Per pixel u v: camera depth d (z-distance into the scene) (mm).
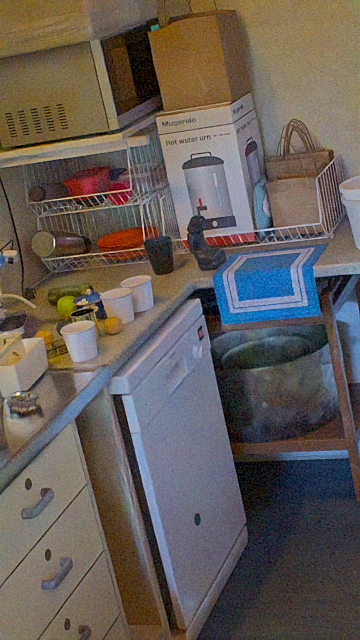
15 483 2470
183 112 3599
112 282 3618
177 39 3525
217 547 3433
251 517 3887
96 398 2913
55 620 2581
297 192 3581
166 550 3096
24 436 2557
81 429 2963
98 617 2773
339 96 3706
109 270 3768
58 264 3951
